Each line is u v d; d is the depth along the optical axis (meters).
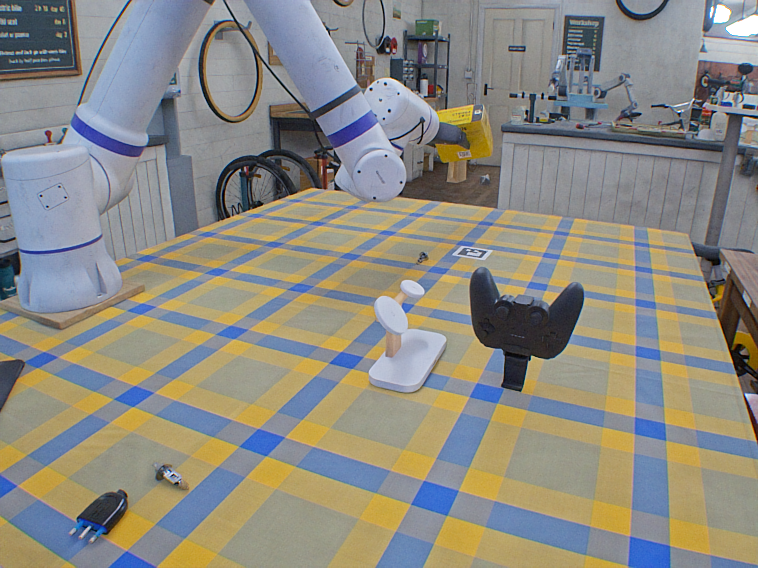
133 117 1.015
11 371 0.739
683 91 5.996
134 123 1.025
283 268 1.192
